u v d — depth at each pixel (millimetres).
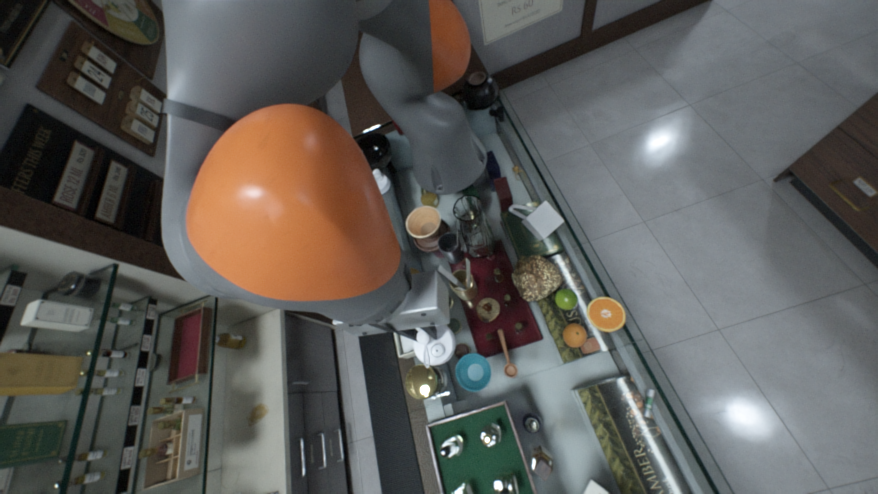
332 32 233
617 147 1815
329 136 188
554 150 1918
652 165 1717
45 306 704
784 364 1248
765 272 1387
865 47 1666
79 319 752
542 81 2162
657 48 2018
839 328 1248
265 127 167
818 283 1322
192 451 862
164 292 1030
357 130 1149
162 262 953
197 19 195
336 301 236
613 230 1634
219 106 233
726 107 1738
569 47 2053
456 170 869
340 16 231
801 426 1167
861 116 1114
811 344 1251
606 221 1662
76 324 744
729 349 1313
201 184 170
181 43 205
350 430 1583
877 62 1619
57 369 681
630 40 2102
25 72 1019
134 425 856
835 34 1739
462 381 693
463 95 1017
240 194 158
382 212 235
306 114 185
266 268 182
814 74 1681
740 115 1699
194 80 217
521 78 2192
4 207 668
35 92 1026
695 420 1252
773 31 1847
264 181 157
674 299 1437
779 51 1787
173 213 215
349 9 237
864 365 1187
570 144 1906
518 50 1994
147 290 994
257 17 200
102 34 1317
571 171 1832
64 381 684
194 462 857
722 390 1267
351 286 228
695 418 1254
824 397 1181
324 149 180
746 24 1915
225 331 1379
